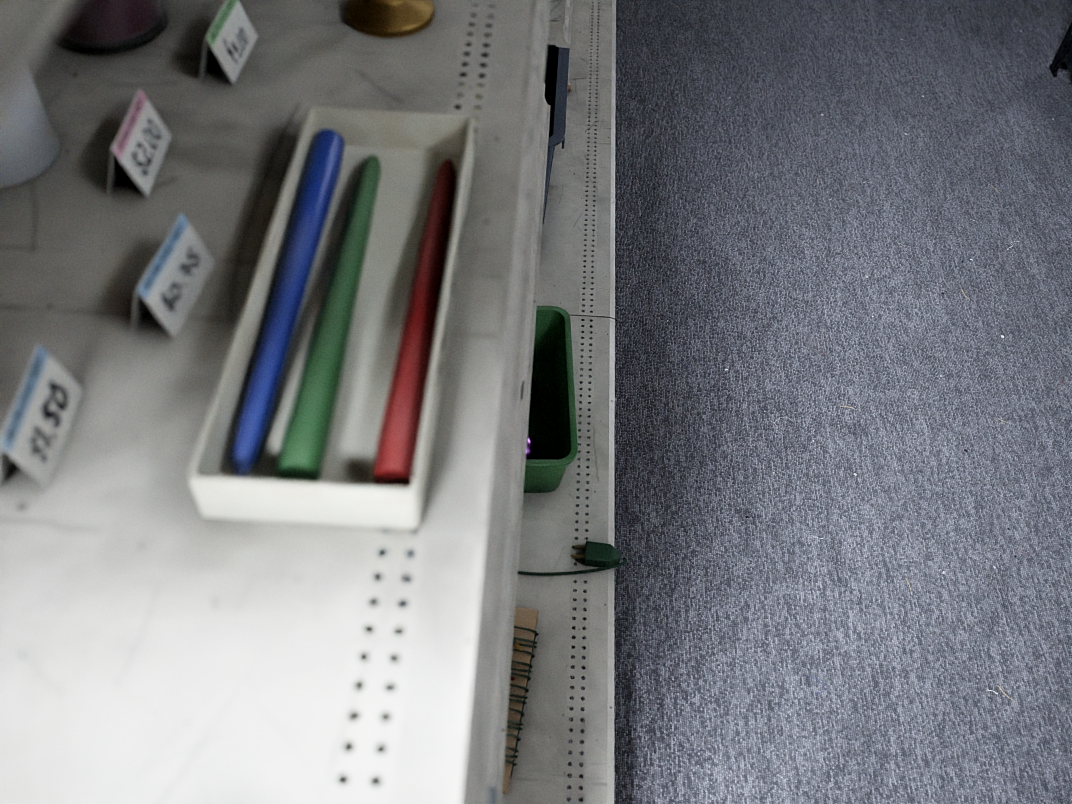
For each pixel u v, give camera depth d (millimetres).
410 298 551
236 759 408
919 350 1813
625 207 2036
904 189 2101
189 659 434
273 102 688
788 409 1717
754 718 1372
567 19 1299
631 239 1976
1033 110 2292
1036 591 1511
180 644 438
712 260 1946
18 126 604
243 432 493
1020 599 1501
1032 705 1398
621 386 1737
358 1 752
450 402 528
